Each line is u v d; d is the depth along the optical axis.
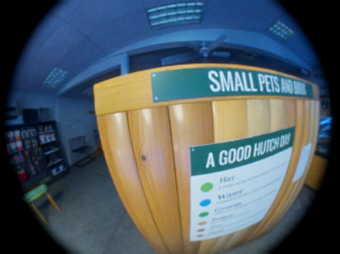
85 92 3.275
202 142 0.291
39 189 0.584
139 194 0.332
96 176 2.259
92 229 0.708
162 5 0.945
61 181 1.638
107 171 2.598
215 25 1.512
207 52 1.761
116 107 0.293
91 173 2.388
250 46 1.590
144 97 0.284
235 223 0.334
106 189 1.765
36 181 1.003
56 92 2.061
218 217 0.327
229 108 0.273
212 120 0.281
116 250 0.499
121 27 1.214
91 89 3.247
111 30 1.190
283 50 1.421
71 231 0.503
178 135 0.293
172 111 0.285
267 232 0.379
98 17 0.793
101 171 2.571
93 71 1.947
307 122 0.238
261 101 0.261
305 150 0.256
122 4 0.742
